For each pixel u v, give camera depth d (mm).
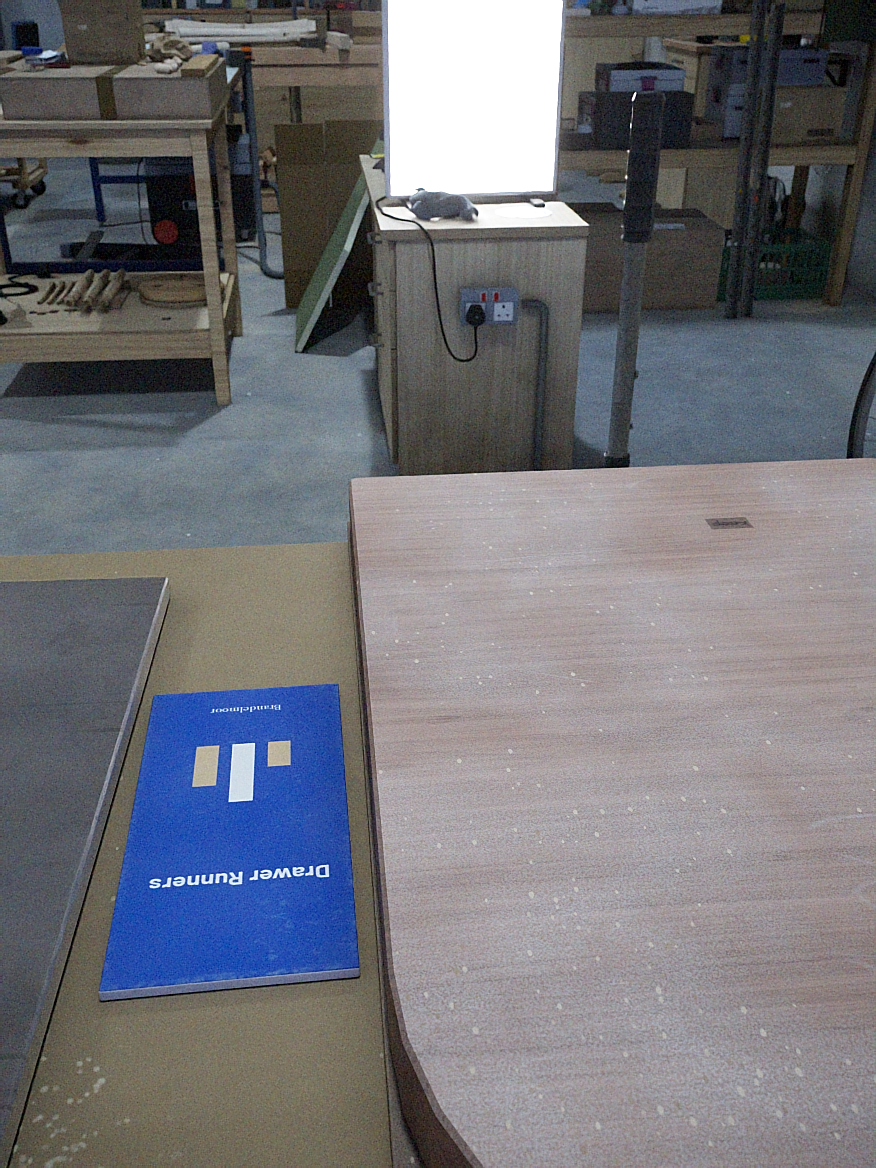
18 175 6723
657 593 646
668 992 394
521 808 480
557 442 3061
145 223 6368
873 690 559
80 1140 399
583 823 472
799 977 400
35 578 765
